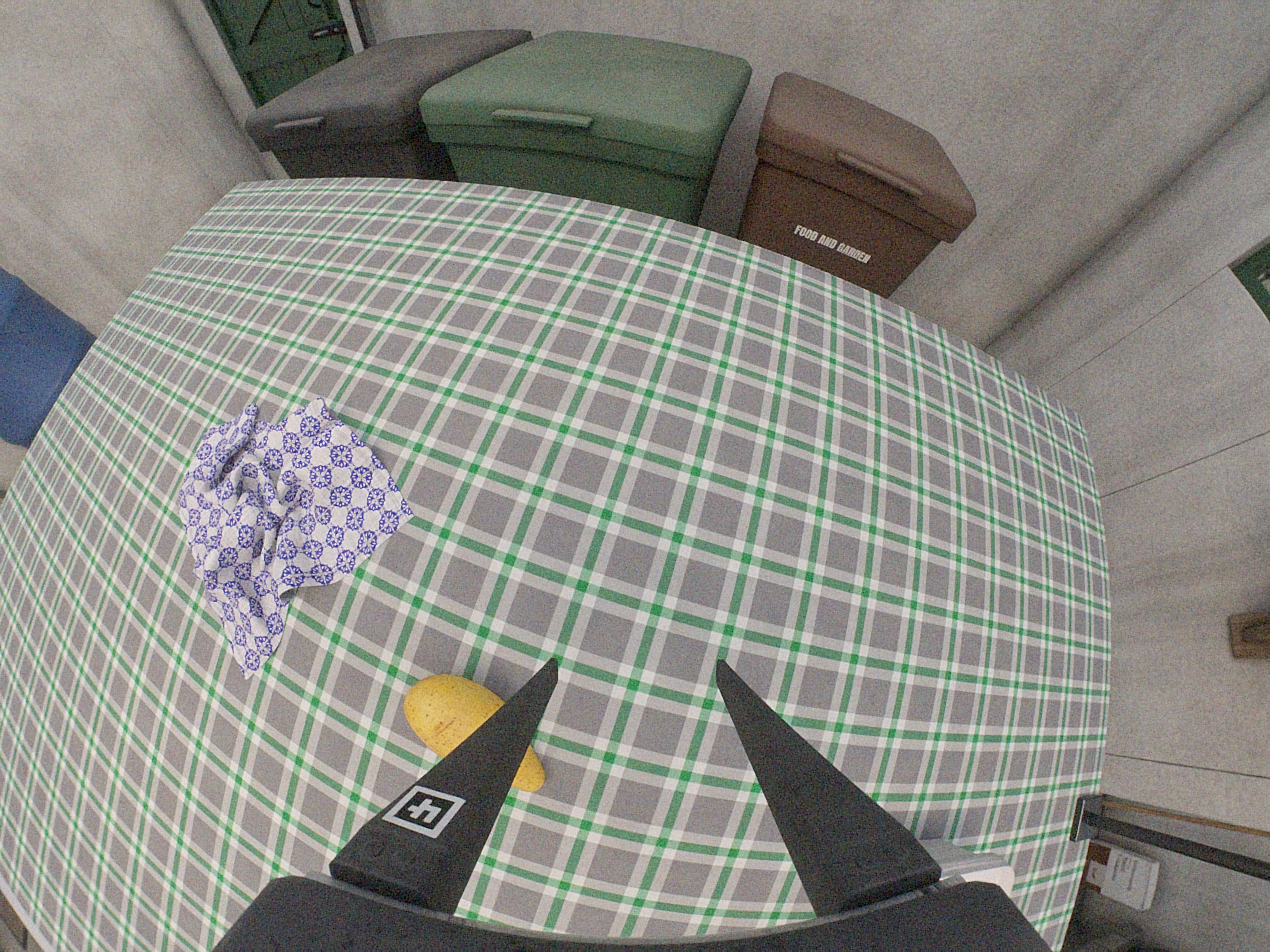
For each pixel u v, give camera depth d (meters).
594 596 0.306
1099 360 0.767
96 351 0.330
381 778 0.227
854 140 0.519
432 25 0.785
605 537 0.325
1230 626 0.281
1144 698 0.415
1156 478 0.540
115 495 0.263
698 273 0.453
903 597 0.327
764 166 0.640
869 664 0.301
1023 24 0.392
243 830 0.176
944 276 1.188
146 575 0.242
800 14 0.623
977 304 1.216
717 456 0.362
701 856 0.230
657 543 0.327
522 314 0.404
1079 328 0.854
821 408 0.396
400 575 0.294
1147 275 0.573
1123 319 0.672
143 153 0.730
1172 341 0.508
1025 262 0.960
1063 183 0.667
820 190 0.638
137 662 0.206
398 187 0.493
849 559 0.337
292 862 0.176
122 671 0.197
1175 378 0.502
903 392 0.421
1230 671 0.253
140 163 0.740
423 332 0.385
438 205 0.475
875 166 0.531
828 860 0.051
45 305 0.484
